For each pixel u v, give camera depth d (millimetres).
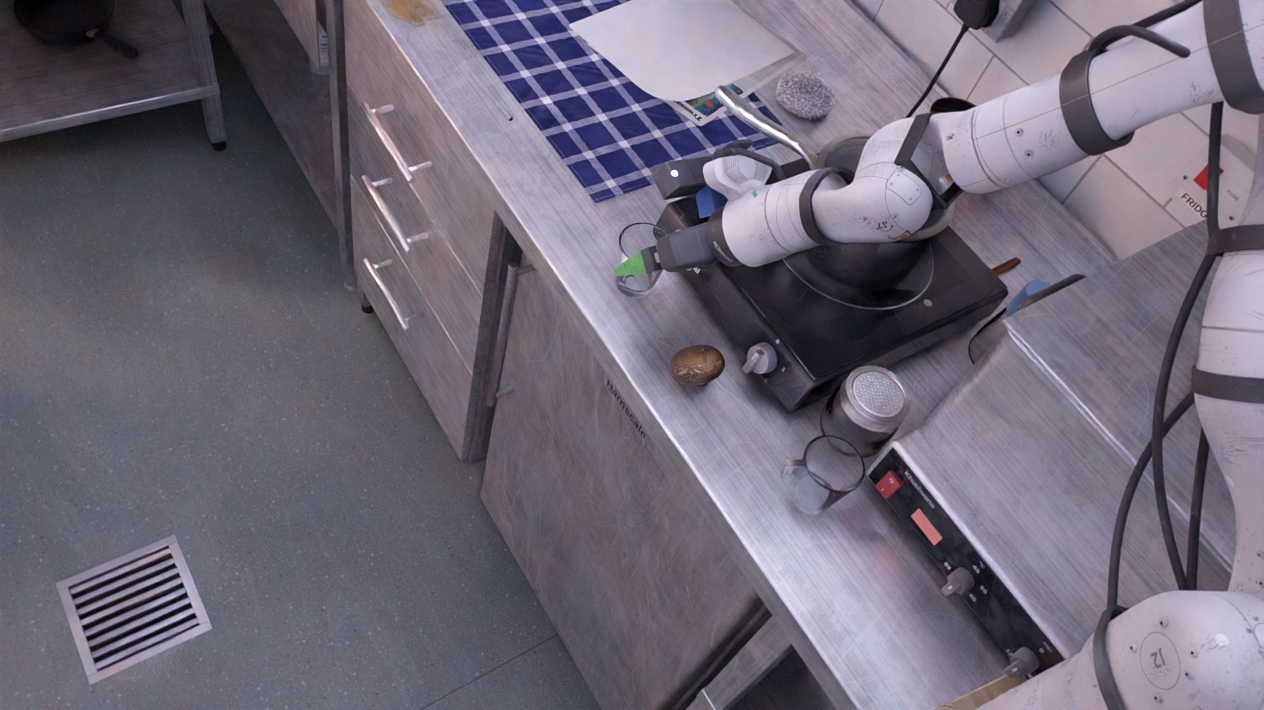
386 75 1402
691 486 1018
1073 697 726
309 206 2263
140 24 2216
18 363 1889
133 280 2050
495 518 1826
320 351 2041
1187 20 630
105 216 2131
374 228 1731
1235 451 632
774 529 981
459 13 1358
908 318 1100
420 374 1809
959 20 1331
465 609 1784
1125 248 1240
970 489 940
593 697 1738
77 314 1977
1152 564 791
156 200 2184
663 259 974
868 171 816
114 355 1940
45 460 1788
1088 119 683
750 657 1111
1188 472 773
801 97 1371
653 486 1191
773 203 898
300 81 2213
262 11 2325
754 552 961
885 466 987
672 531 1189
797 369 1034
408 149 1432
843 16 1460
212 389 1940
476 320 1440
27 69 2068
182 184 2225
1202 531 741
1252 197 659
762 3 1526
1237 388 614
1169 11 670
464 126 1230
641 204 1212
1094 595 854
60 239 2073
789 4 1539
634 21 1427
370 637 1721
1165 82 639
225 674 1637
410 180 1348
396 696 1672
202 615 1685
